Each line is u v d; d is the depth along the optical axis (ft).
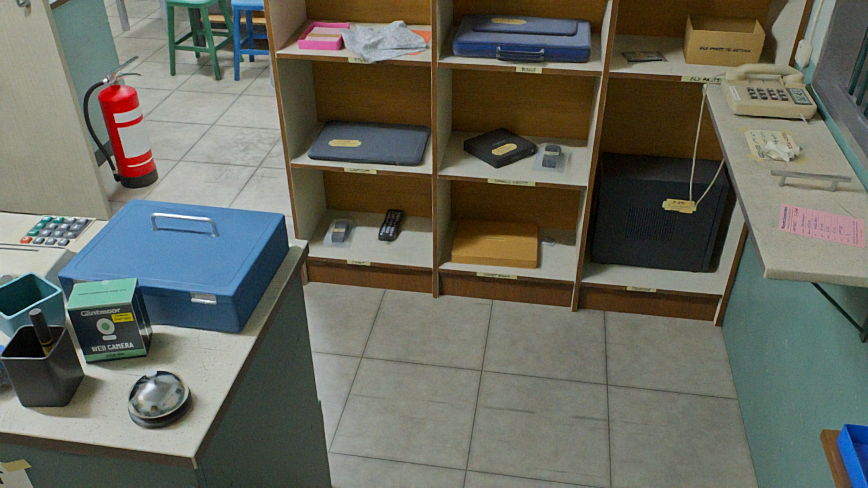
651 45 7.569
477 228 9.132
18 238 4.482
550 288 8.667
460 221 9.263
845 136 5.471
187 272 3.887
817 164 5.298
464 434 7.209
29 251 4.192
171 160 11.810
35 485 3.646
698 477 6.785
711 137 8.327
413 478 6.788
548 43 7.139
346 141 8.332
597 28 7.845
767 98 5.895
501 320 8.592
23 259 4.129
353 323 8.559
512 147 8.181
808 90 6.341
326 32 7.759
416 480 6.770
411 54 7.370
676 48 7.495
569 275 8.530
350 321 8.588
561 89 8.291
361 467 6.892
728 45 6.976
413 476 6.807
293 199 8.432
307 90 8.536
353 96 8.752
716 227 8.157
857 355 4.947
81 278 3.859
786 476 6.039
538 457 6.978
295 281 4.548
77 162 9.815
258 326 3.937
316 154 8.136
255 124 12.872
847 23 5.908
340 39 7.538
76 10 10.736
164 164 11.703
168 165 11.676
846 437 3.666
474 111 8.612
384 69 8.496
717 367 7.947
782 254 4.397
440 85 7.581
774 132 5.706
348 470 6.865
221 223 4.270
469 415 7.407
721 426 7.278
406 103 8.693
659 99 8.175
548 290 8.688
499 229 9.112
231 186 11.132
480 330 8.451
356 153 8.101
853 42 5.982
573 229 9.304
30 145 9.781
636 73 6.980
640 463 6.916
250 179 11.302
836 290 5.383
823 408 5.424
